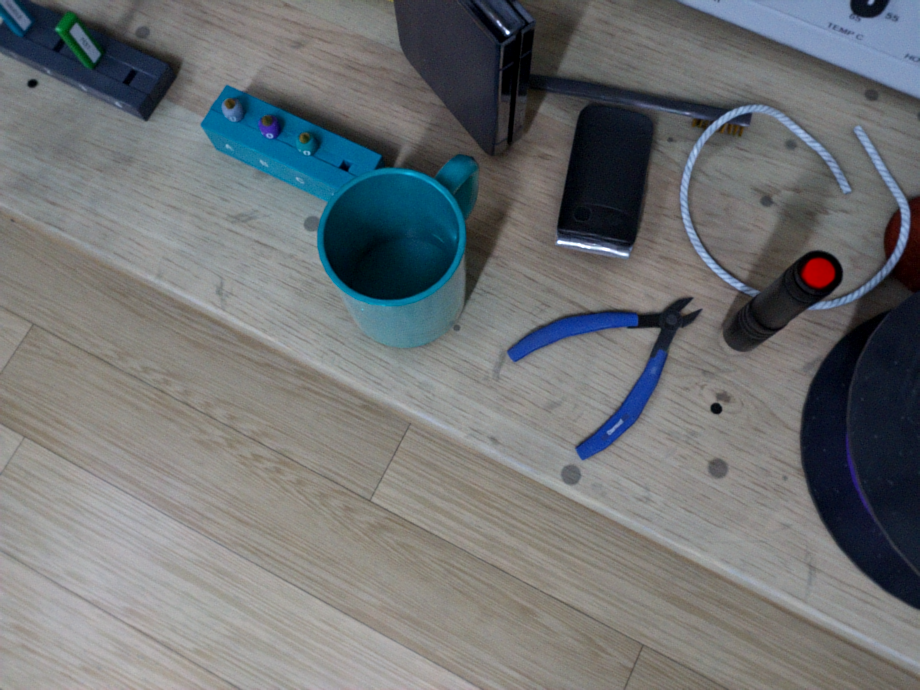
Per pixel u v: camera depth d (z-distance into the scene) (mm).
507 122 489
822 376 487
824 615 454
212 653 1263
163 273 518
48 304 1426
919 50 494
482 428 486
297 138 491
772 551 464
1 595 1293
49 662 1264
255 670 1255
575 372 495
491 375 495
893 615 453
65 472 1345
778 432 482
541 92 548
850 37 510
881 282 506
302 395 1372
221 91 553
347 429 1354
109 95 536
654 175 529
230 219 527
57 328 1413
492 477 1328
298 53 560
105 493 1334
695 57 553
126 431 1361
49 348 1404
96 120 549
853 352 491
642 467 478
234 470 1340
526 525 1306
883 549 459
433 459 1338
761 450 479
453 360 498
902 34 489
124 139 545
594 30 560
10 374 1392
